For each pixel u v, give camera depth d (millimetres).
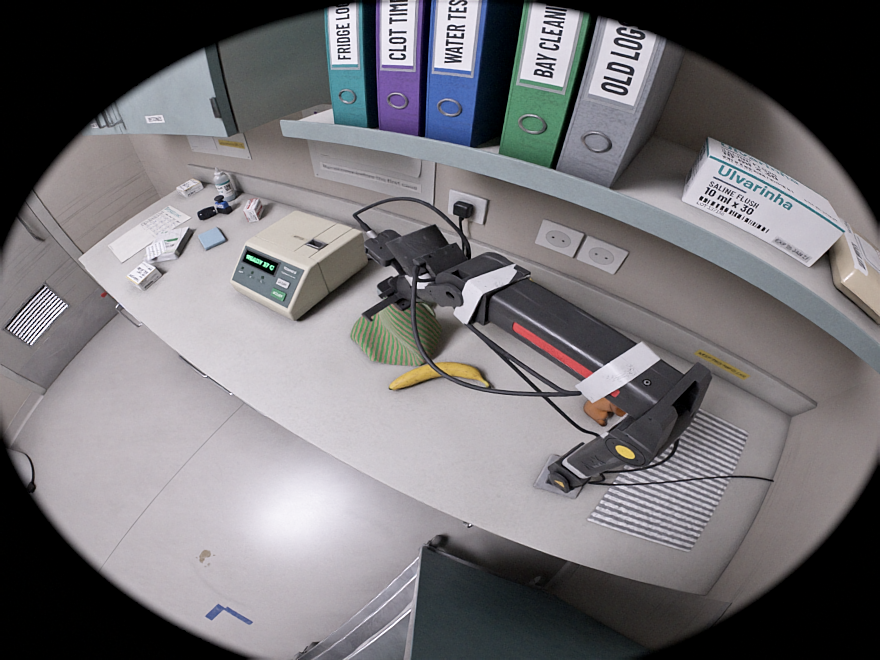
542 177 302
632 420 326
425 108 306
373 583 1202
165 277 916
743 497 627
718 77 264
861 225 307
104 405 1543
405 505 1417
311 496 1413
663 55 146
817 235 235
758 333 641
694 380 290
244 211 996
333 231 811
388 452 691
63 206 1108
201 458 1458
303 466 1486
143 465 1395
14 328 1177
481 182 703
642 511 623
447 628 344
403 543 1320
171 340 803
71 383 1588
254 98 371
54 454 1322
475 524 618
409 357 798
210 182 1185
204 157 1064
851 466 409
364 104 317
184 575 1098
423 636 287
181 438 1501
